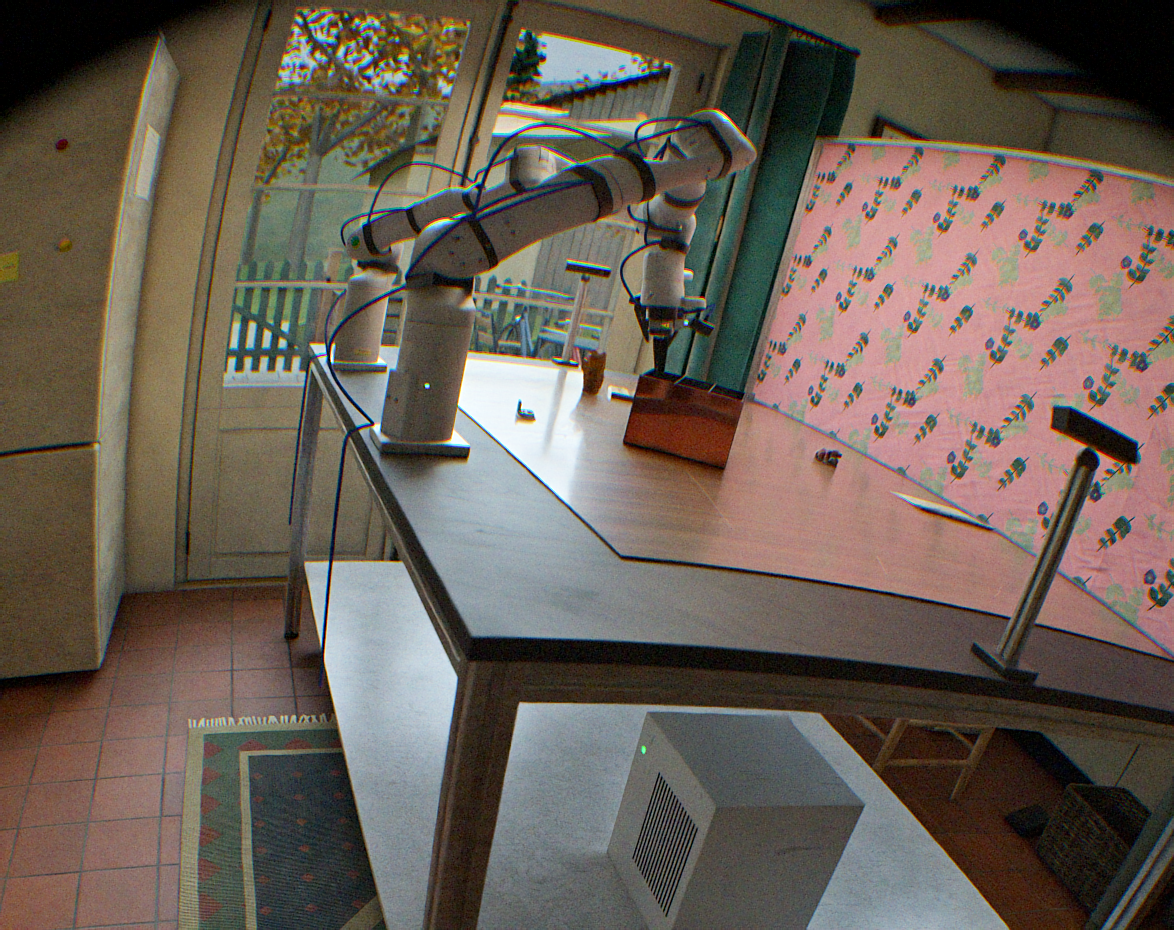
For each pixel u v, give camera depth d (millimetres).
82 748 1917
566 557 842
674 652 733
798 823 1330
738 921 1446
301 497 2176
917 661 844
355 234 1383
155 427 2208
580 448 1242
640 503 1047
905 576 1082
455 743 773
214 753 1986
